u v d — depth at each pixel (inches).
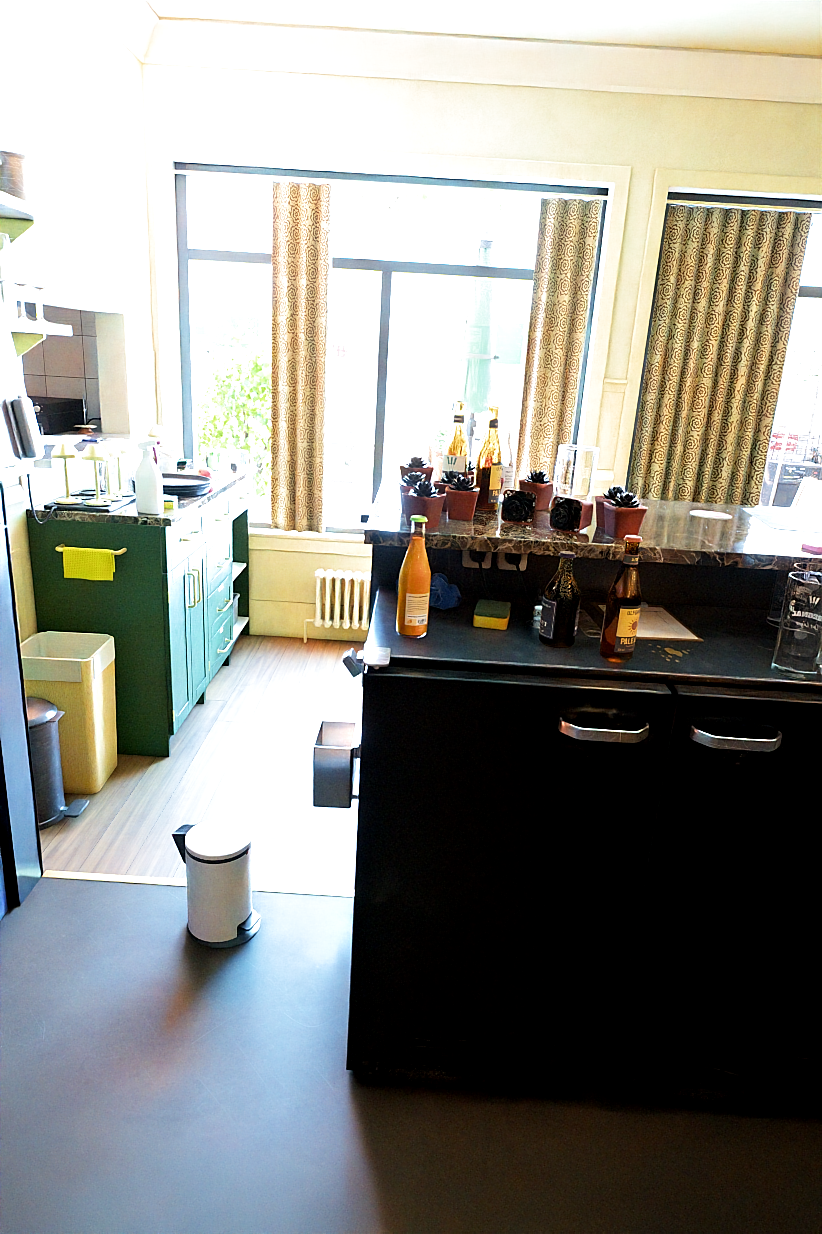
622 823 55.85
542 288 148.02
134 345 139.37
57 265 110.53
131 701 113.64
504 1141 61.86
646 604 68.82
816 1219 57.50
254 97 137.89
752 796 54.92
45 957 77.42
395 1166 59.44
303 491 160.79
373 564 71.43
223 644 142.93
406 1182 58.33
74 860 92.02
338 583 160.09
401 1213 56.19
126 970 76.43
